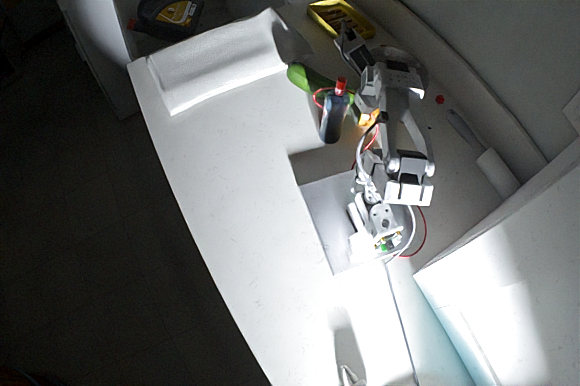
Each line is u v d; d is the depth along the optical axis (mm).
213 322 1334
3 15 1613
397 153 334
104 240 1451
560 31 360
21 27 1848
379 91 372
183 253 1449
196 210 561
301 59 702
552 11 353
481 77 594
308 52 687
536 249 252
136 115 1746
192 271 1419
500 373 377
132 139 1681
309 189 571
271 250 539
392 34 758
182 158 600
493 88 578
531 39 429
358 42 432
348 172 587
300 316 498
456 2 542
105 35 1204
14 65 1778
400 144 630
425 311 503
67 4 952
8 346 1166
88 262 1401
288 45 686
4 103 1812
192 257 1444
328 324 494
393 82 362
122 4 1052
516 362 335
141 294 1362
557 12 344
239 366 1263
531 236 254
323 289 516
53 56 1995
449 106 680
